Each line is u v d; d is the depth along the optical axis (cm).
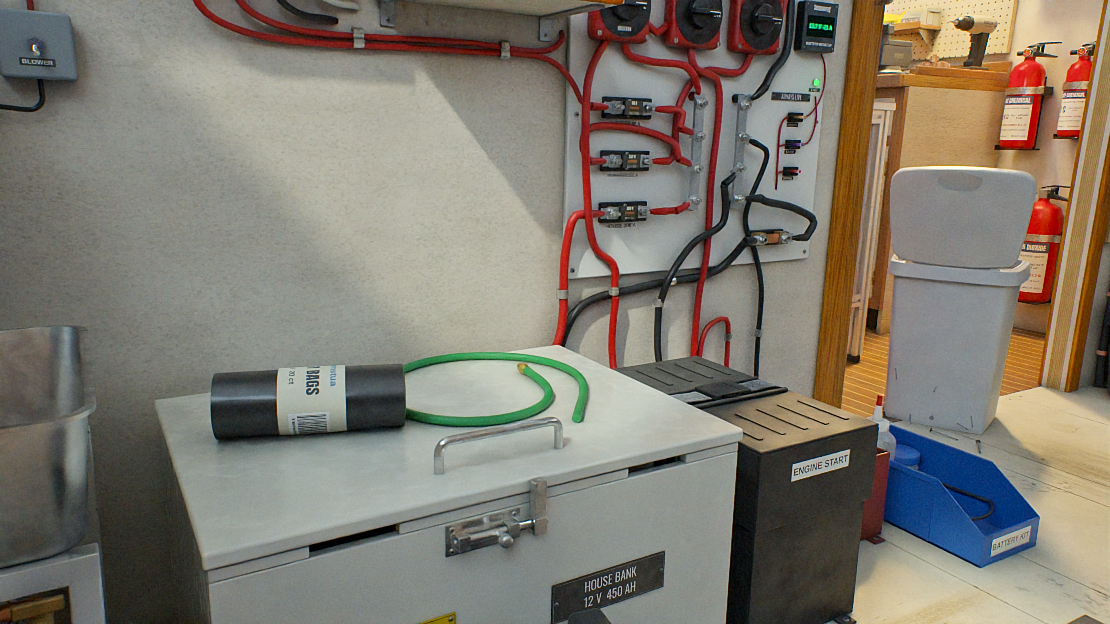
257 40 101.7
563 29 123.5
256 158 104.3
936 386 193.4
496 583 79.6
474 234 122.6
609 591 87.6
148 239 99.8
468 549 75.3
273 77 103.5
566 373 113.2
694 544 93.3
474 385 107.0
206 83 99.7
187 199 101.1
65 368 87.1
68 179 94.4
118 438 102.6
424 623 76.0
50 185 93.6
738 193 143.7
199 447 84.7
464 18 115.1
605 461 83.4
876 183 240.2
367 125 110.9
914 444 157.9
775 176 151.4
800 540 109.0
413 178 115.8
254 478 77.5
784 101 148.8
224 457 82.3
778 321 161.5
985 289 183.5
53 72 88.8
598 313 137.8
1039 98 282.0
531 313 130.7
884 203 278.9
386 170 113.5
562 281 129.4
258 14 99.0
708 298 150.4
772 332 161.2
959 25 284.2
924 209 182.4
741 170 142.0
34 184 92.8
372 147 111.8
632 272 138.4
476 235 122.8
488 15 116.8
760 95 140.3
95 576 63.6
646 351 145.1
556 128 126.3
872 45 161.8
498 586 79.8
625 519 86.9
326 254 111.5
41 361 86.3
